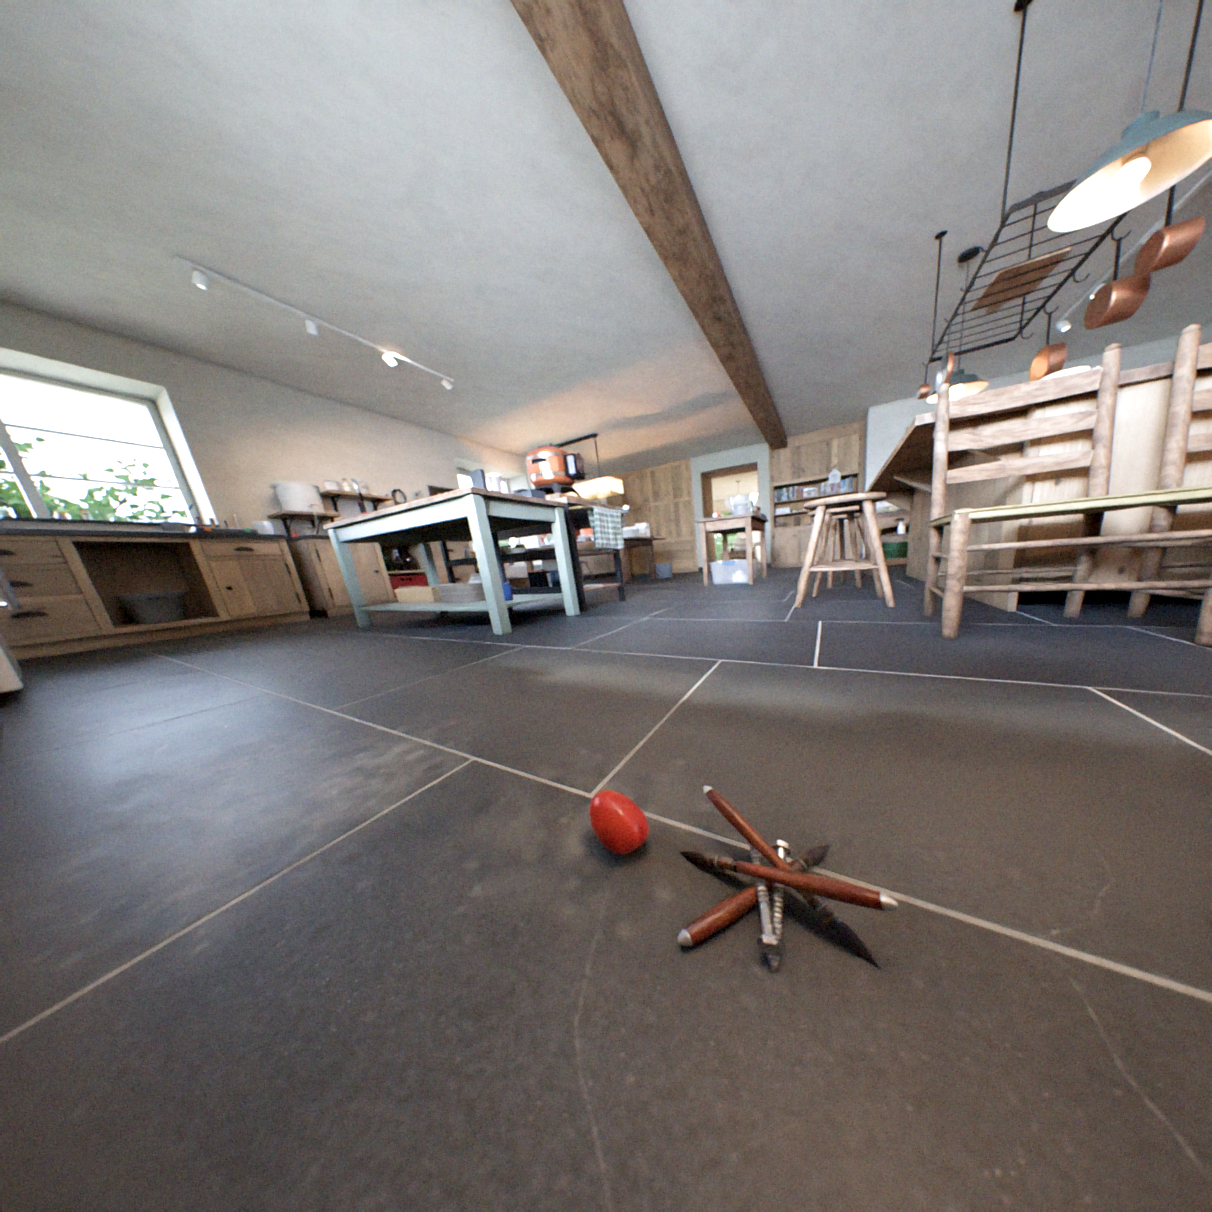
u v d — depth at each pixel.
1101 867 0.284
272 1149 0.172
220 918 0.297
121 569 2.356
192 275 1.950
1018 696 0.594
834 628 1.192
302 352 2.659
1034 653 0.800
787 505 6.057
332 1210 0.154
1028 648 0.838
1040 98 1.435
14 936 0.294
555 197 1.680
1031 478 1.147
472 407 3.736
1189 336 0.900
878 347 3.164
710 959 0.240
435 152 1.467
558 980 0.234
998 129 1.533
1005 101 1.436
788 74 1.307
